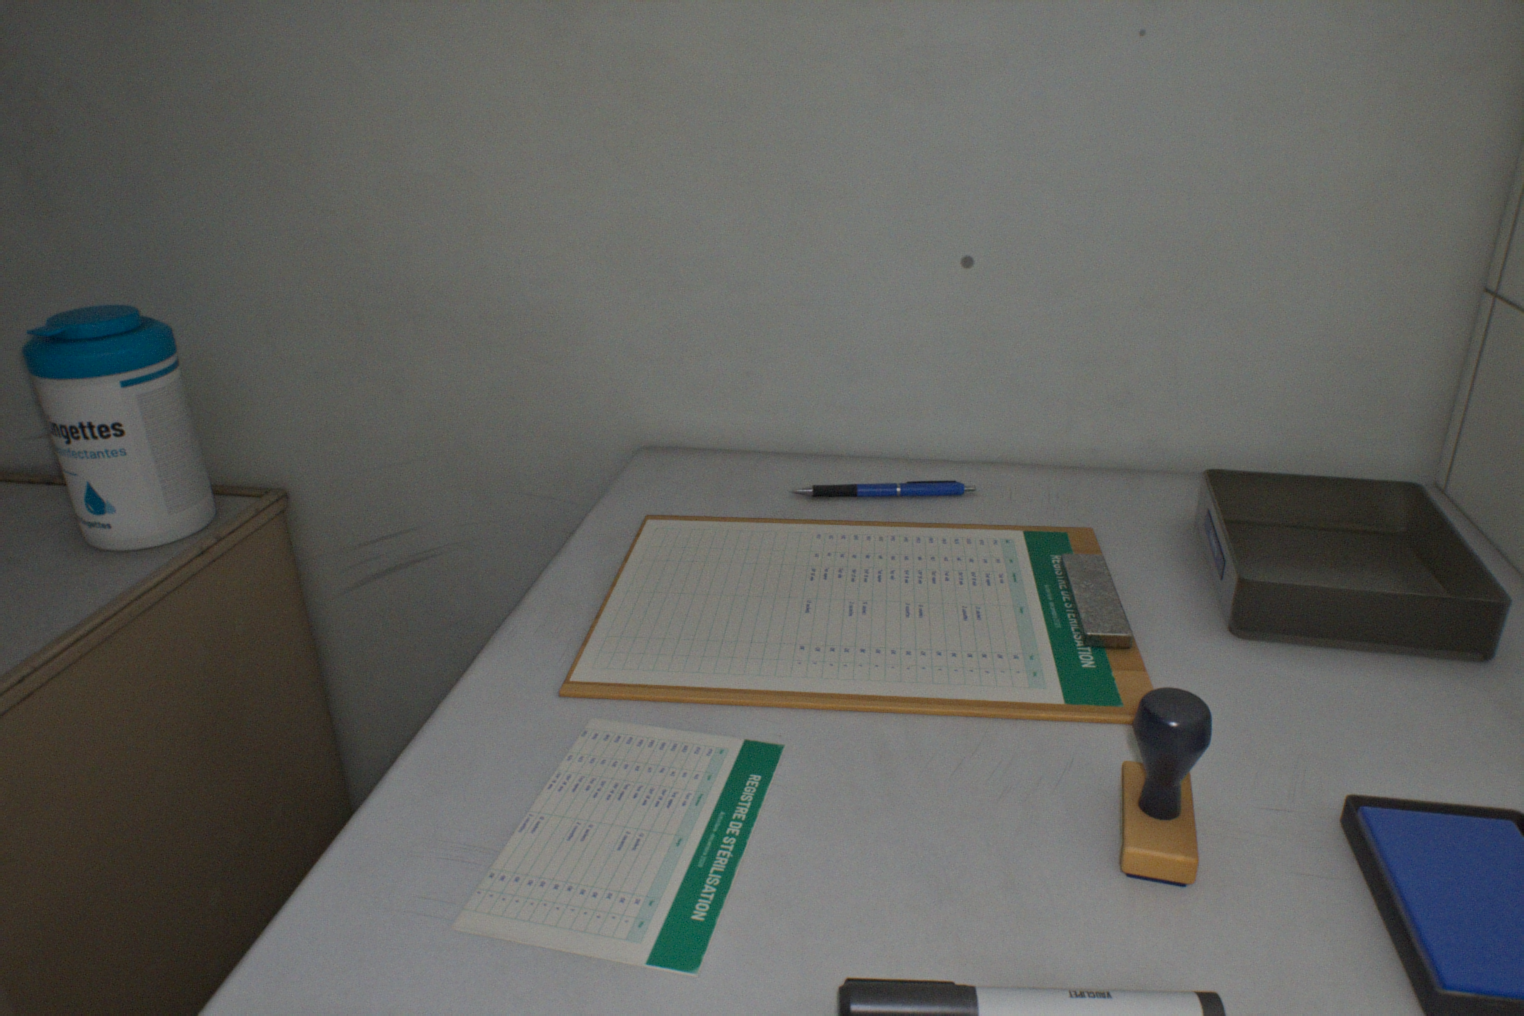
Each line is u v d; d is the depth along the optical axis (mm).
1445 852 452
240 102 878
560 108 834
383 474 1000
